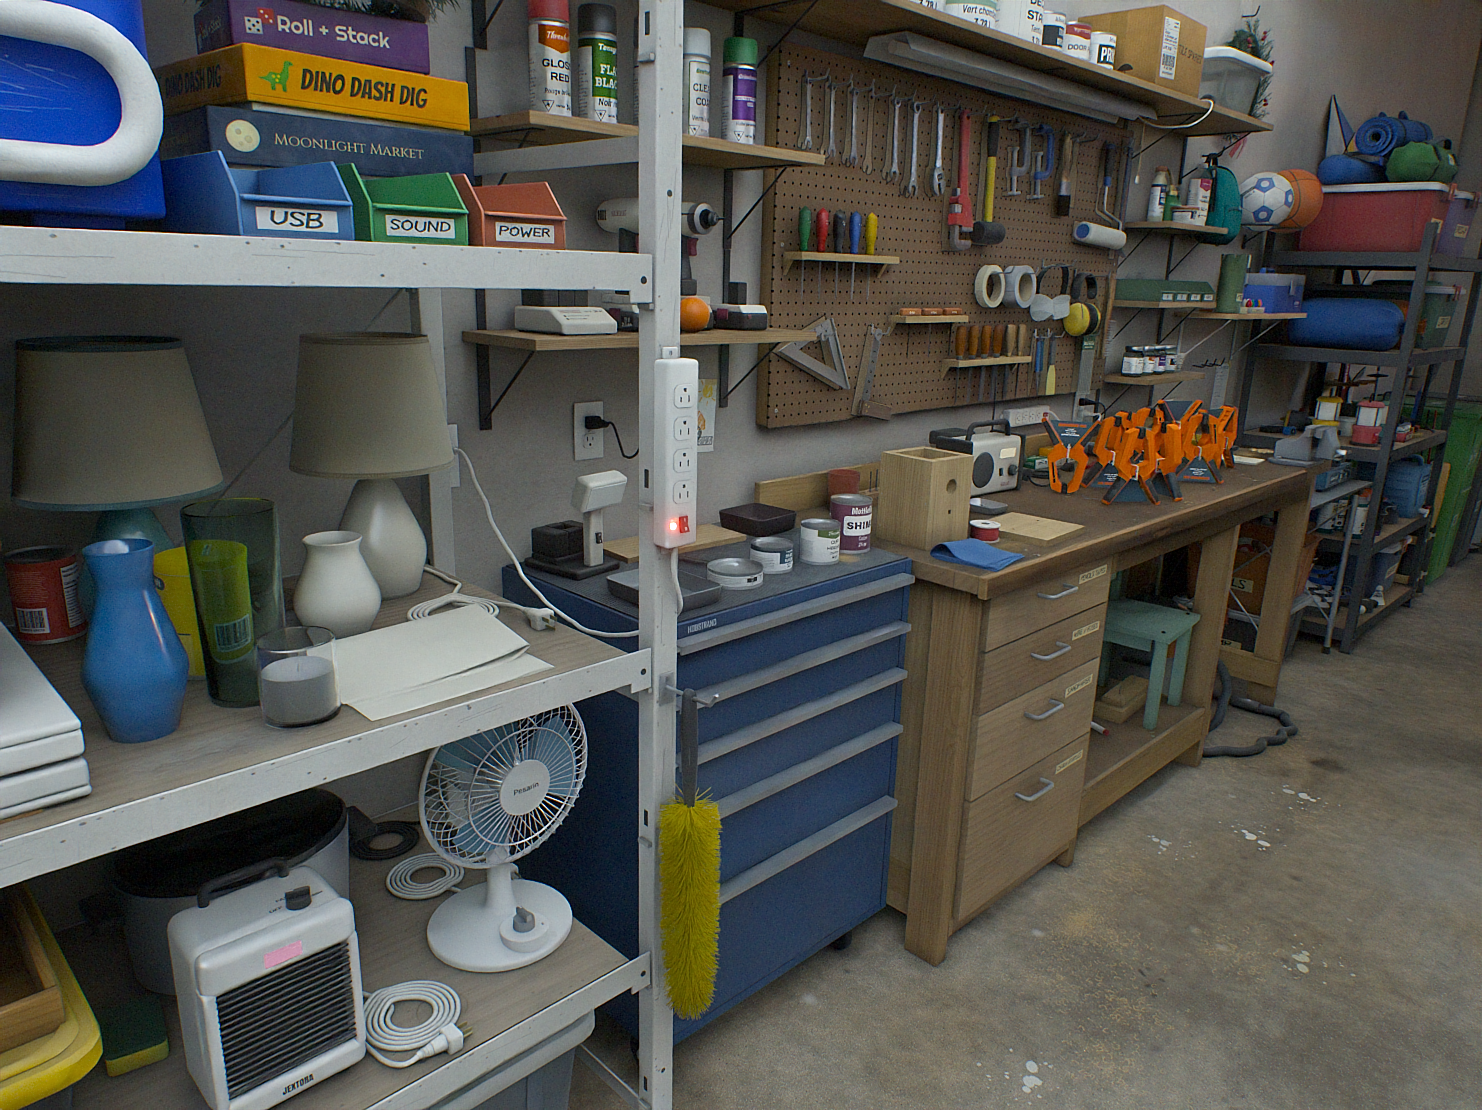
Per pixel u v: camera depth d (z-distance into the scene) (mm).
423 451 1428
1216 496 2772
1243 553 3871
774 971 1998
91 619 1010
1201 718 3146
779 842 1919
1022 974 2232
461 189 1080
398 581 1495
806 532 1947
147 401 1192
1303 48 4130
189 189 973
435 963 1431
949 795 2132
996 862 2303
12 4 751
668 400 1227
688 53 1841
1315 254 4093
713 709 1707
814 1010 2104
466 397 1817
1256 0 3731
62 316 1368
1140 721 3046
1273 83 3995
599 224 1904
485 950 1430
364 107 1198
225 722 1091
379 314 1623
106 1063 1212
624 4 1873
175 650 1043
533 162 1395
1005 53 2353
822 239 2251
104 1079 1213
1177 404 3231
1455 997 2200
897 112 2374
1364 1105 1901
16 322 1334
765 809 1867
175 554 1208
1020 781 2301
